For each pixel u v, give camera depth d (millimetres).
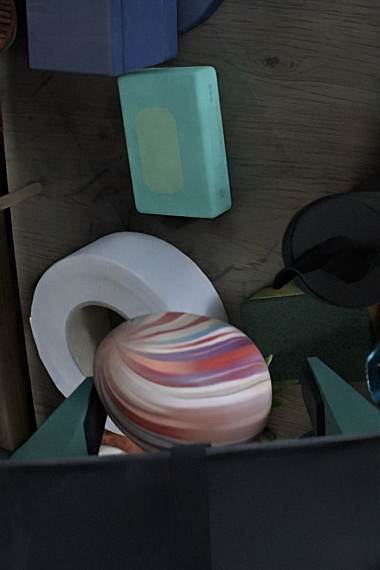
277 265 598
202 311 619
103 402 206
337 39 507
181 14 542
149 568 84
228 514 88
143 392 196
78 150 660
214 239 620
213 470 95
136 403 197
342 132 531
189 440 199
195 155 570
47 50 518
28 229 726
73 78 635
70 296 647
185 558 79
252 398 201
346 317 544
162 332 202
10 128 693
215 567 84
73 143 660
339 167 542
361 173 535
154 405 196
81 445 192
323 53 517
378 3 483
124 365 198
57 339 675
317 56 520
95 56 500
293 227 420
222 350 203
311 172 555
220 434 199
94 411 205
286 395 638
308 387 210
